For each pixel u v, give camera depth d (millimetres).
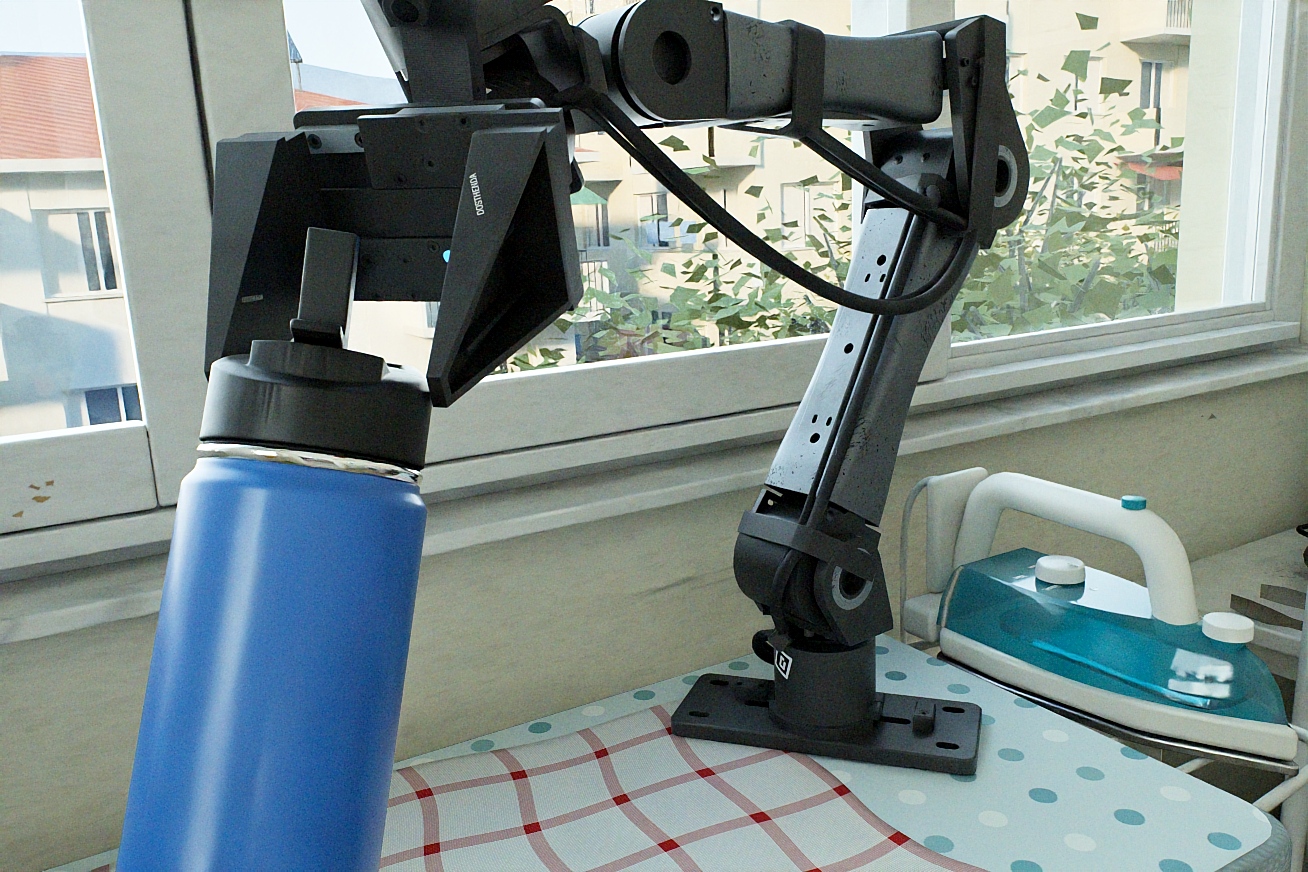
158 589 589
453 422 712
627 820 577
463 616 740
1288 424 1256
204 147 636
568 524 715
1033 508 739
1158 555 660
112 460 608
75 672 618
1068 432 1049
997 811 569
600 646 803
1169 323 1164
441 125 372
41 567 626
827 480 588
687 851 546
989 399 1026
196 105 604
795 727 639
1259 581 1092
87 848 636
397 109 387
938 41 600
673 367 795
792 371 855
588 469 808
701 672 759
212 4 597
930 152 641
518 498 745
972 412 968
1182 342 1113
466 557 734
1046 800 578
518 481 779
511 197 338
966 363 1002
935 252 628
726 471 793
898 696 683
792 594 601
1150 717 652
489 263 332
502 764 642
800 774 614
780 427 852
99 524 607
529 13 445
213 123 607
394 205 395
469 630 744
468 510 720
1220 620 637
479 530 682
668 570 825
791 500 658
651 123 511
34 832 620
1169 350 1103
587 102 458
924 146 647
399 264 407
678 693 727
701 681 718
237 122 614
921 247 624
